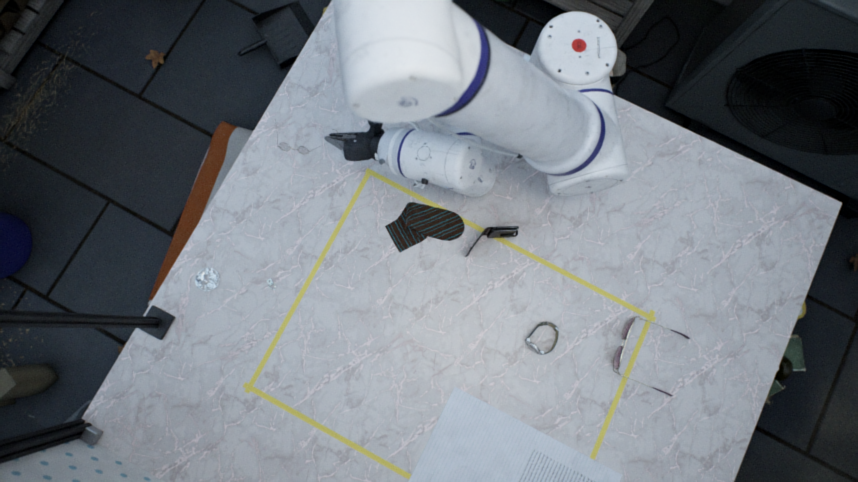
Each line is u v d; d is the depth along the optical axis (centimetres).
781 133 194.1
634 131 132.6
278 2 230.7
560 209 129.1
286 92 133.8
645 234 128.2
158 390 121.4
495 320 124.5
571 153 93.8
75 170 217.5
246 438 119.8
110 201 215.8
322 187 129.7
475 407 121.1
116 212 214.6
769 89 195.0
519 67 71.3
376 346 123.4
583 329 124.3
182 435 119.8
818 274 212.1
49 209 214.7
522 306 125.1
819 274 212.1
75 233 213.1
